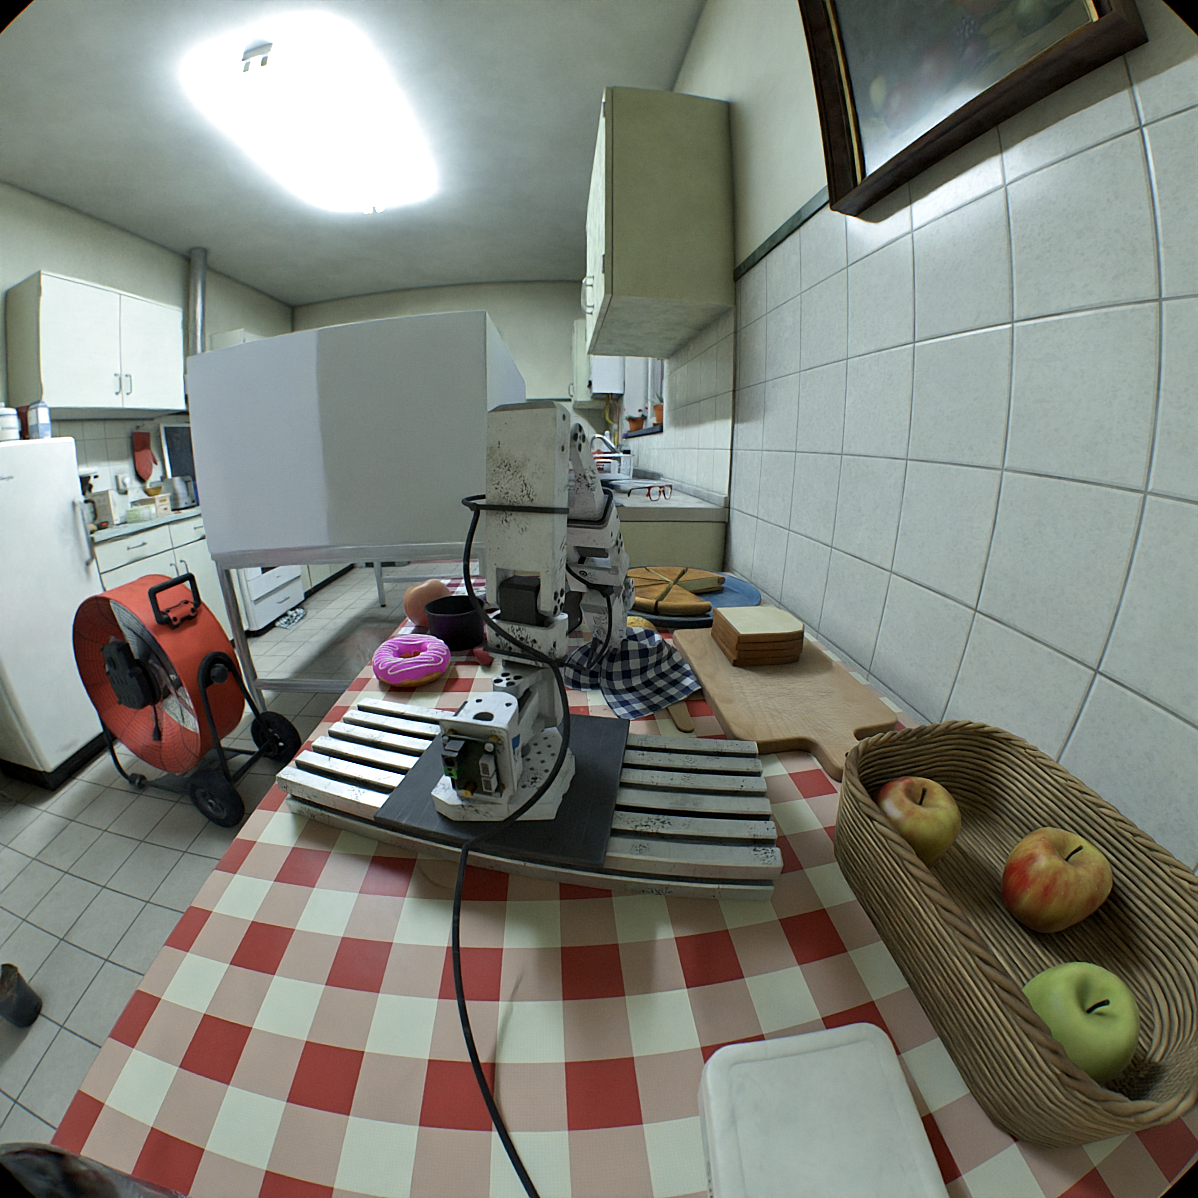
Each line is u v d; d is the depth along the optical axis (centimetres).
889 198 40.0
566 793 29.6
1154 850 14.0
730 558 112.5
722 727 44.1
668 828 27.2
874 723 40.9
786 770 37.7
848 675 50.9
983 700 37.0
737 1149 9.6
